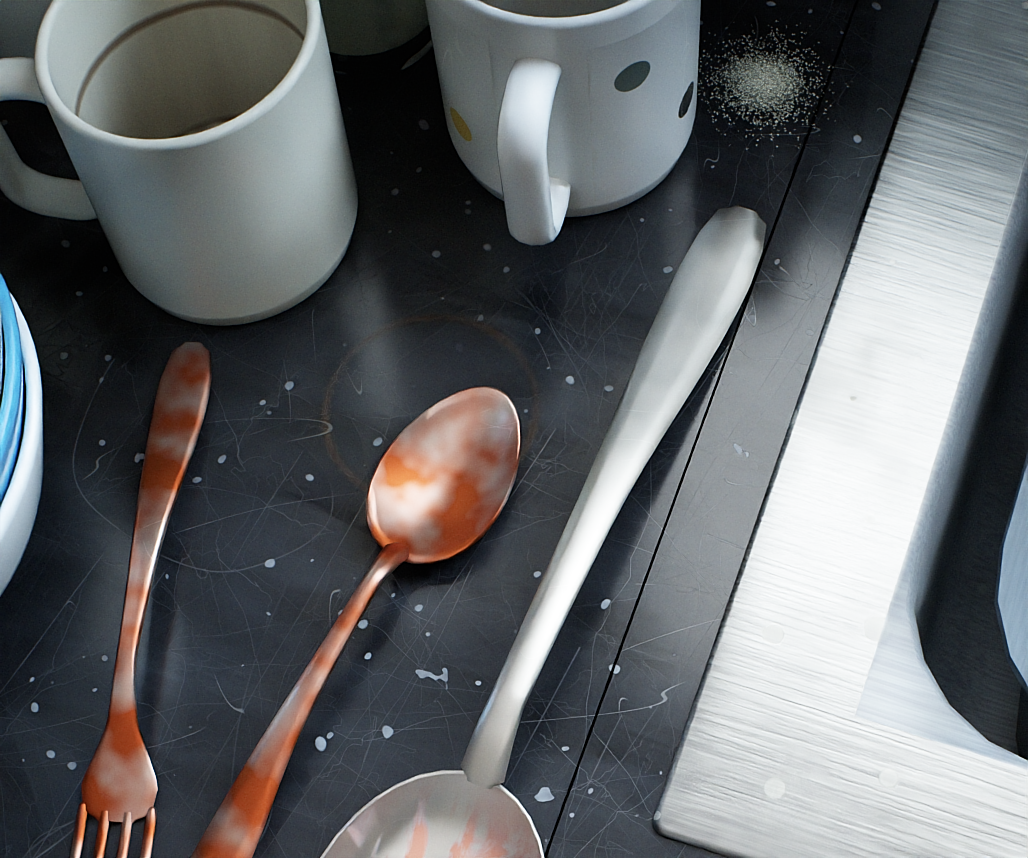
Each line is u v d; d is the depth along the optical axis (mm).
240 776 549
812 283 606
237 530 584
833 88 629
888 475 582
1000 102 623
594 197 602
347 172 586
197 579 579
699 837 549
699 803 552
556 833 553
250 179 537
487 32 532
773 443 589
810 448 585
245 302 591
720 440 589
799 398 591
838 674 563
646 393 578
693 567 577
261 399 598
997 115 622
